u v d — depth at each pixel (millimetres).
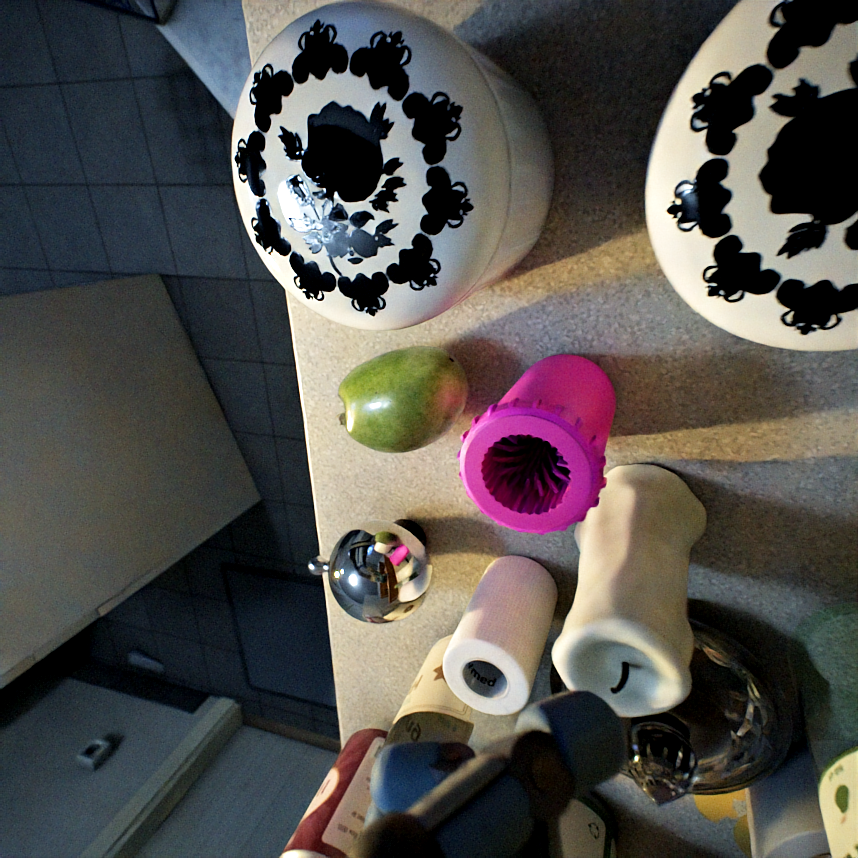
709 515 294
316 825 367
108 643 2194
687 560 274
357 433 295
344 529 383
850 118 143
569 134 253
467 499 341
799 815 293
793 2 141
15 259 1630
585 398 239
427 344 312
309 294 214
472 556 355
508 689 283
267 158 197
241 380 1523
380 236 193
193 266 1440
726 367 266
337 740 1946
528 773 110
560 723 117
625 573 226
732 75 149
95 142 1403
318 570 346
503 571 329
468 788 105
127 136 1368
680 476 291
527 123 217
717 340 263
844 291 156
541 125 239
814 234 153
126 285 1394
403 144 180
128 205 1438
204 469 1498
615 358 281
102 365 1308
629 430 291
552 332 286
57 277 1604
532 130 222
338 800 378
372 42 175
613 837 384
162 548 1362
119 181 1421
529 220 231
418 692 330
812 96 144
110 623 2143
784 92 145
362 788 385
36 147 1467
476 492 230
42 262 1602
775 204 153
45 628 1131
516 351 296
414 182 183
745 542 293
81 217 1500
